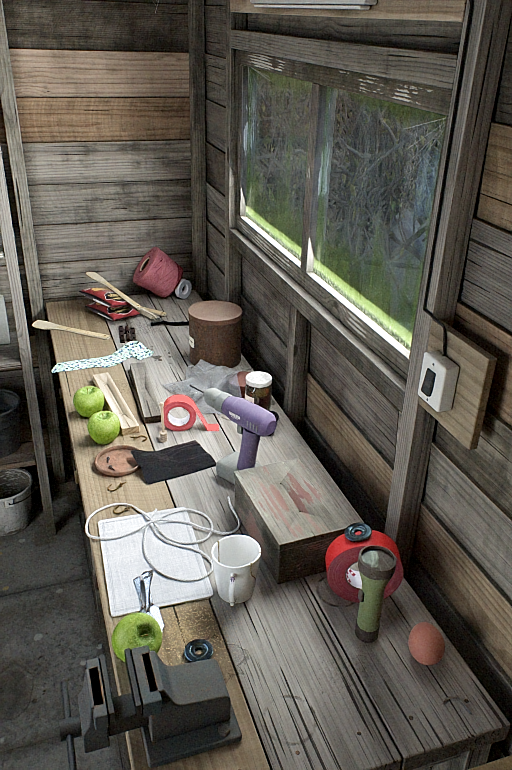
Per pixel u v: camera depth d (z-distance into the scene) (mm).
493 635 1172
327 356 1670
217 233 2448
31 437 2636
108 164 2414
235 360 2097
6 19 2126
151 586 1289
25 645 2221
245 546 1284
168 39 2296
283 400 2016
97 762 1888
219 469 1590
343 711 1077
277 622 1228
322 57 1385
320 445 1785
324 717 1067
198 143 2432
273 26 1729
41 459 2507
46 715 2008
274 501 1368
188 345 2233
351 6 1196
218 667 1061
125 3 2204
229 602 1263
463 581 1232
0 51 2117
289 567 1298
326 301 1575
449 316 1140
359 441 1558
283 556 1278
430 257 1100
